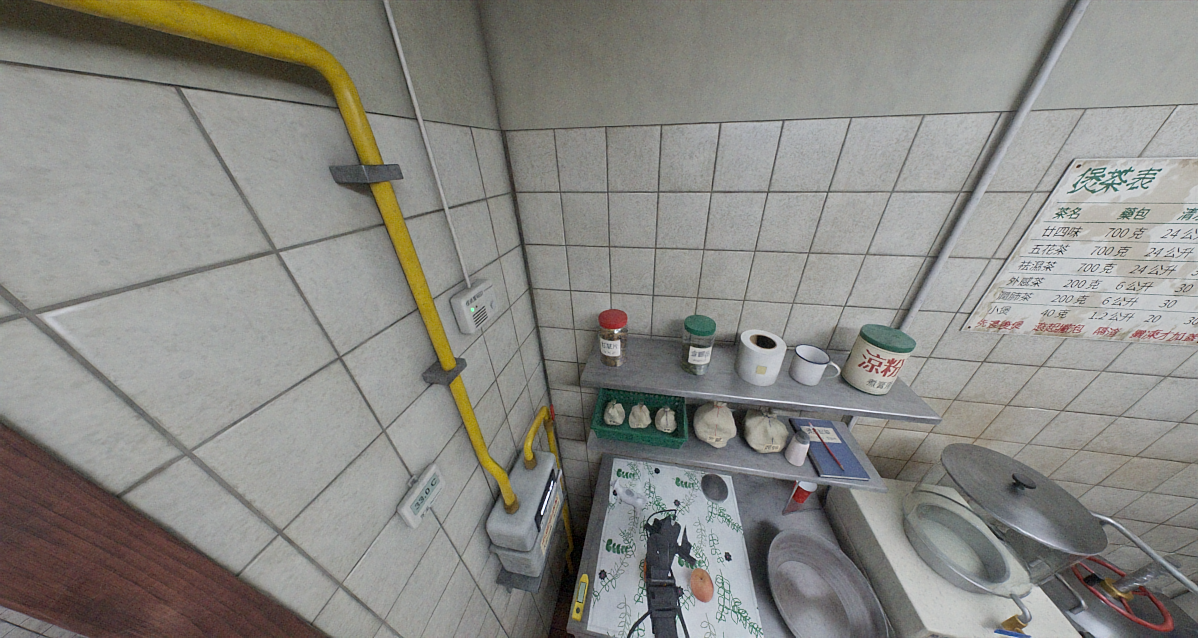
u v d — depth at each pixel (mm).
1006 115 592
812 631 840
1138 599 826
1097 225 646
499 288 809
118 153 234
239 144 300
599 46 652
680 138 709
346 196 405
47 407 212
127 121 237
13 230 198
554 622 1477
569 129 742
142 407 253
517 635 1066
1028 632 716
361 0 409
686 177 748
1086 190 621
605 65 666
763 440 901
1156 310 703
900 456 1064
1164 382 784
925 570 825
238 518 316
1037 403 875
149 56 246
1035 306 745
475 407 732
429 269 558
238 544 317
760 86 637
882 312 825
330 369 397
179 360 270
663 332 985
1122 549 1093
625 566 983
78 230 220
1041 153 610
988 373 857
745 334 824
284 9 329
